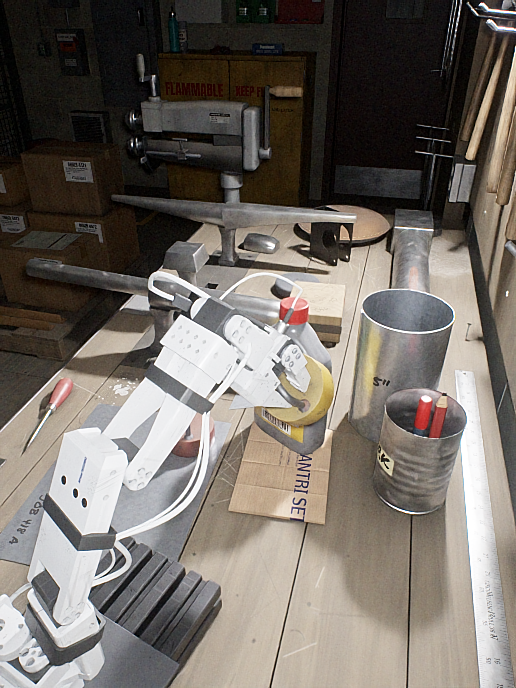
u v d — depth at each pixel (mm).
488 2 1374
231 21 4067
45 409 885
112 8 4087
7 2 4419
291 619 585
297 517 693
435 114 4188
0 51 4524
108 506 389
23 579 626
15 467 775
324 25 3924
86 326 2803
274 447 802
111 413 875
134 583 573
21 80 4738
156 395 428
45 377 2452
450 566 639
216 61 3794
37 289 2691
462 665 544
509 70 1132
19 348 2581
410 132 4301
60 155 2714
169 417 404
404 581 622
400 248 1296
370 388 778
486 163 1262
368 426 812
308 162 4331
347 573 631
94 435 400
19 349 2585
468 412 874
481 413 875
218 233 1550
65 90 4683
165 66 3901
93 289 2814
